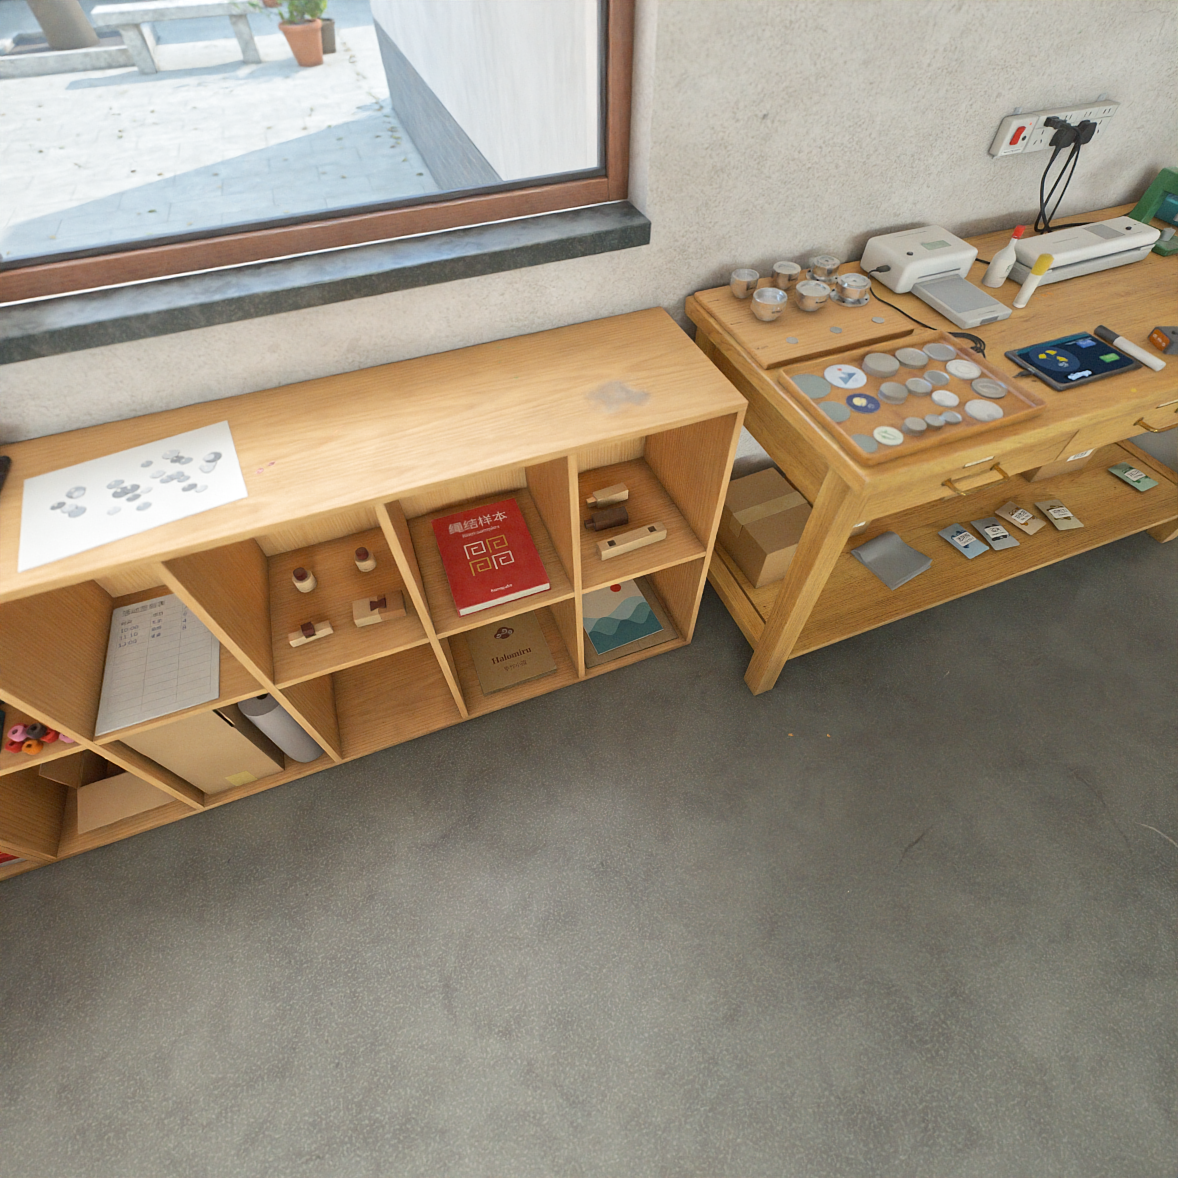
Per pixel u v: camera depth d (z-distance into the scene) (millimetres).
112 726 1074
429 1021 1126
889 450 878
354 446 952
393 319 1047
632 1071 1076
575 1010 1133
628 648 1598
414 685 1547
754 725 1483
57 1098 1066
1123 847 1295
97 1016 1139
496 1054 1094
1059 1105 1039
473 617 1214
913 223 1289
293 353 1029
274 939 1213
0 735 1064
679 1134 1023
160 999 1154
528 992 1151
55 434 984
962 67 1074
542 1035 1110
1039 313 1152
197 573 940
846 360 1050
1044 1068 1069
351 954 1195
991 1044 1091
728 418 1057
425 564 1303
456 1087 1066
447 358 1106
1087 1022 1109
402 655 1604
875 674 1566
